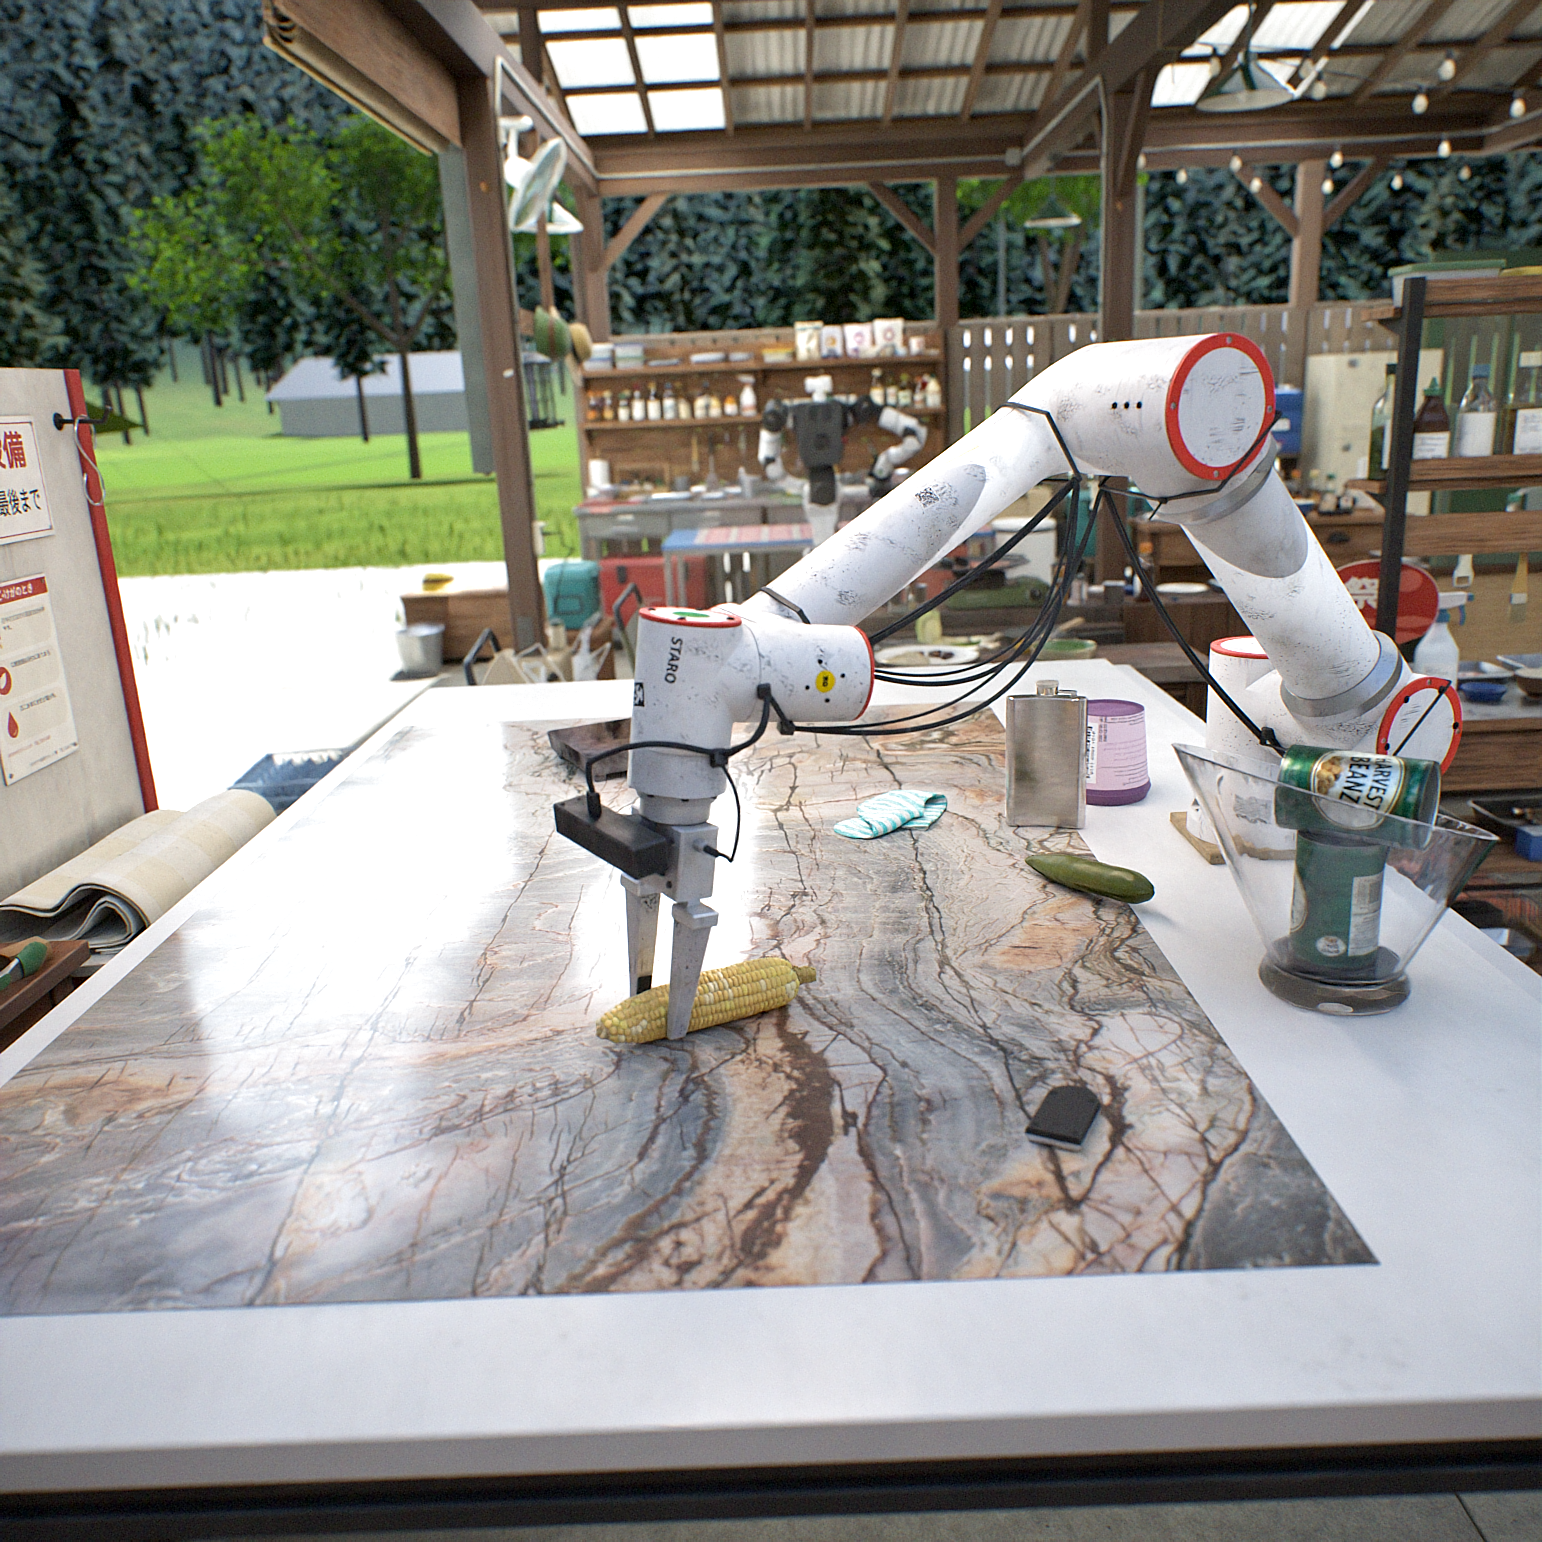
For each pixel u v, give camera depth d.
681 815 1.014
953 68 7.170
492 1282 0.794
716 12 6.297
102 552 1.912
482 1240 0.835
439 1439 0.680
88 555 1.887
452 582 7.554
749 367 7.719
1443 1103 0.941
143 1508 0.712
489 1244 0.831
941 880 1.408
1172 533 5.928
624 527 7.557
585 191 7.425
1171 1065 1.008
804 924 1.308
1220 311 7.853
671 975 1.047
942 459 1.185
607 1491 0.709
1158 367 1.060
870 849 1.513
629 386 7.954
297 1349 0.747
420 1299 0.782
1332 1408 0.674
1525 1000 1.087
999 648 4.079
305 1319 0.771
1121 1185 0.861
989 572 4.351
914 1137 0.927
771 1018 1.114
